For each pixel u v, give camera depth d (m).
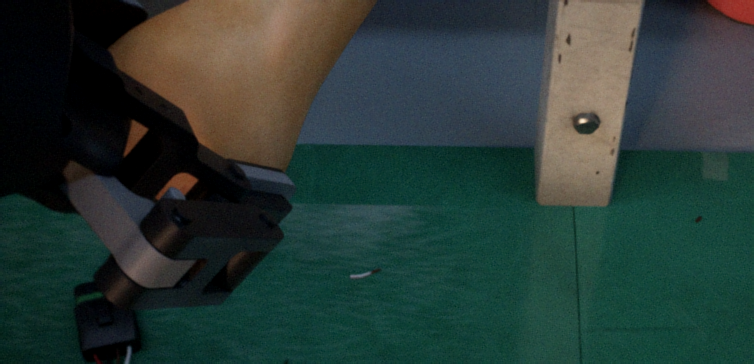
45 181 0.321
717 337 0.740
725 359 0.732
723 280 0.761
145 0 0.868
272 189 0.411
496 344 0.734
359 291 0.749
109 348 0.712
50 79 0.302
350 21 0.434
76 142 0.320
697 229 0.780
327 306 0.743
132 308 0.328
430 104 0.826
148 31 0.419
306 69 0.427
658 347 0.736
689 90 0.839
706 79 0.845
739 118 0.828
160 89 0.407
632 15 0.670
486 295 0.751
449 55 0.848
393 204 0.782
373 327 0.737
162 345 0.726
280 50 0.419
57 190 0.327
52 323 0.730
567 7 0.666
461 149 0.806
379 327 0.737
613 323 0.743
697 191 0.795
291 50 0.421
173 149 0.361
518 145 0.810
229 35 0.415
